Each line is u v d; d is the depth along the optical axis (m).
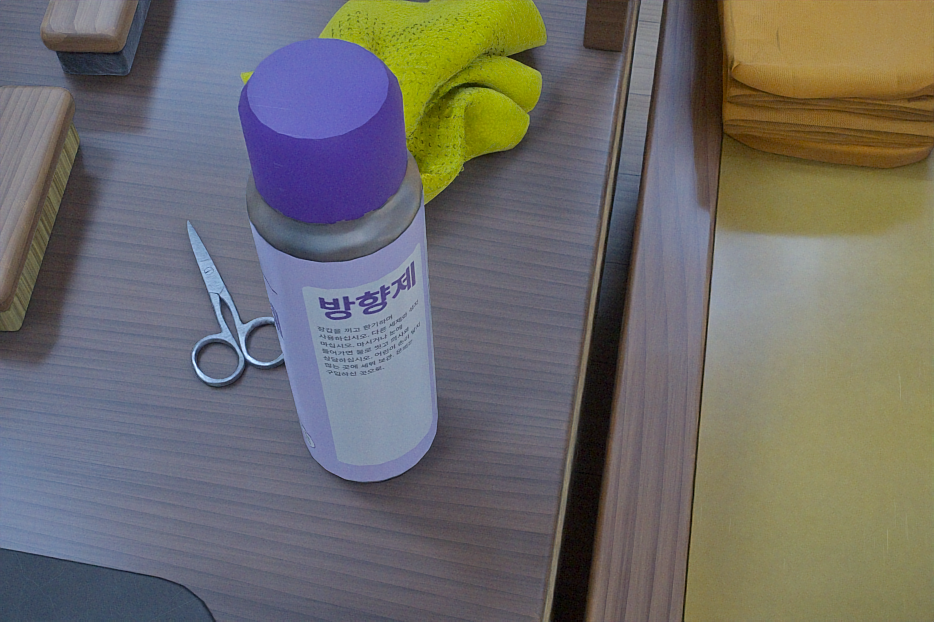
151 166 0.711
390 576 0.565
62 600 0.410
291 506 0.585
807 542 0.788
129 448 0.605
